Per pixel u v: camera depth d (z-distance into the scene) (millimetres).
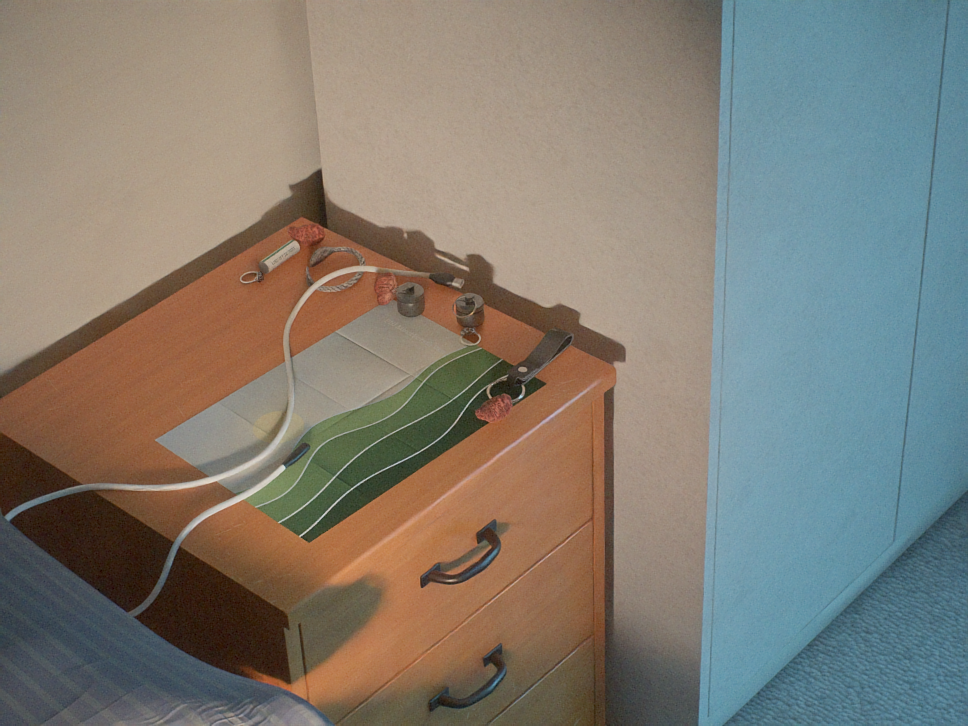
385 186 2137
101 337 2090
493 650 2009
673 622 2162
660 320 1950
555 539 2022
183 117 2060
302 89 2177
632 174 1881
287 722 1552
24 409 1945
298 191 2234
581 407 1941
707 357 1930
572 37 1848
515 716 2098
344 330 2025
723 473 2035
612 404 2058
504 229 2041
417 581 1864
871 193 2049
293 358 1992
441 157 2053
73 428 1919
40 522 1966
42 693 1525
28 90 1894
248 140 2144
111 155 2005
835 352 2123
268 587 1738
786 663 2398
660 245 1901
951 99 2107
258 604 1738
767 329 1989
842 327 2113
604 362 1968
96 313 2072
